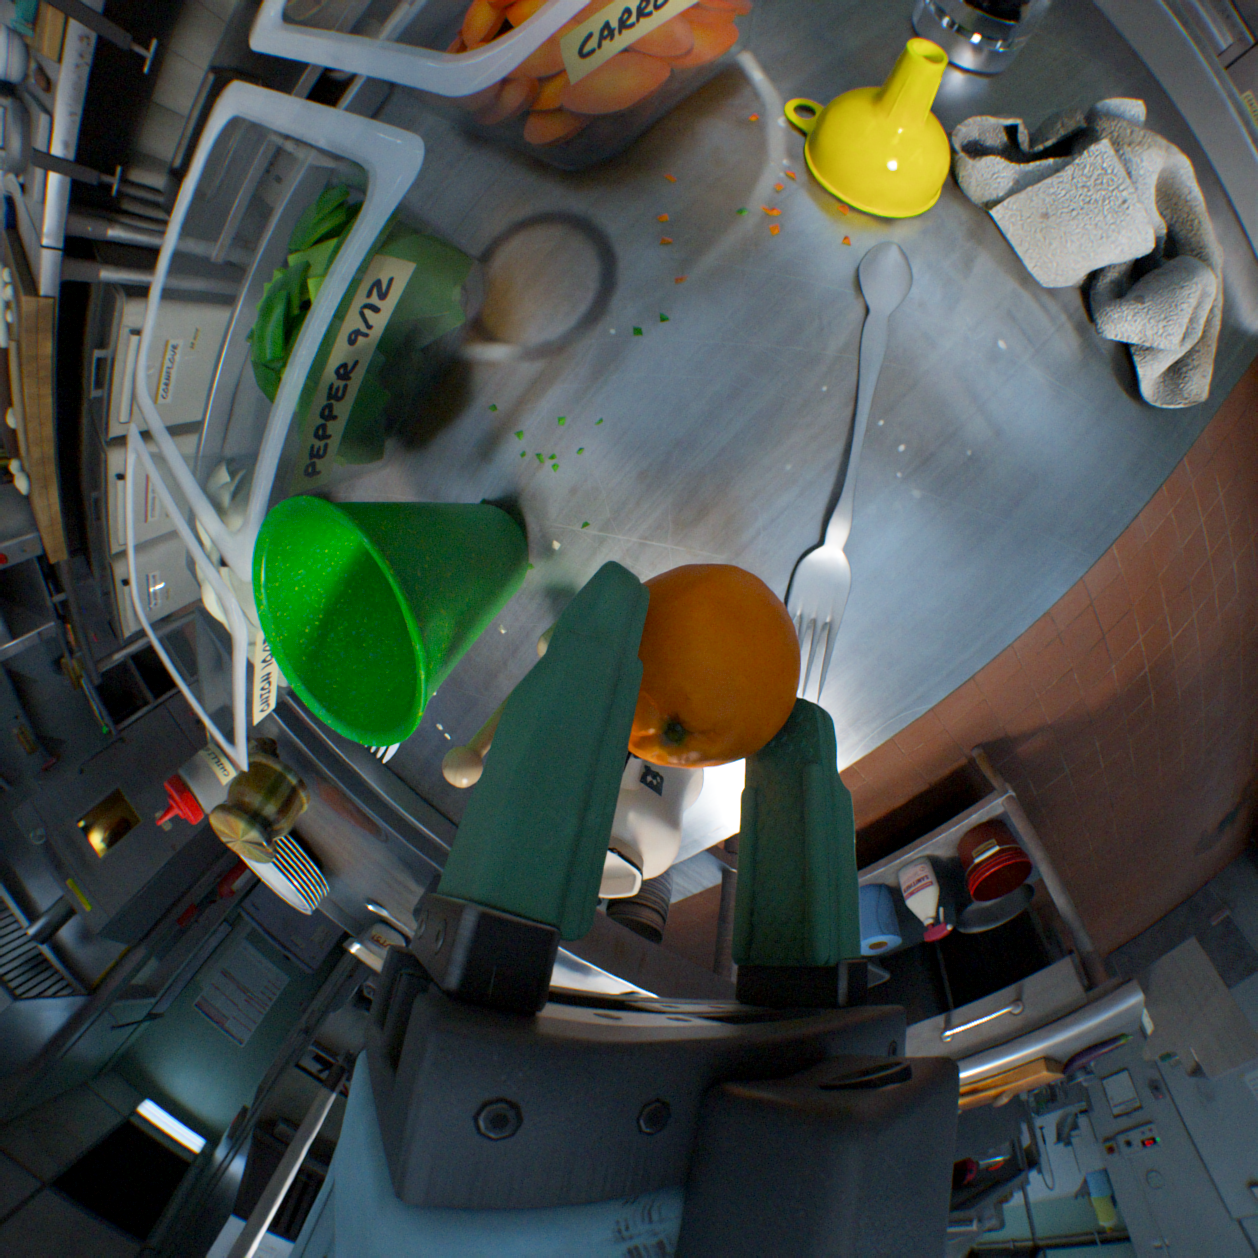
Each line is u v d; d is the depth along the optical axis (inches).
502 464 7.03
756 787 4.41
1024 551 5.75
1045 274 3.30
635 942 15.53
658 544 7.16
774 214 4.39
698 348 5.66
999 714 41.02
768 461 6.22
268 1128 25.92
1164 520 25.78
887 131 2.46
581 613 3.23
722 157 4.03
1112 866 47.43
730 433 6.15
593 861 2.02
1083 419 4.44
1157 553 27.57
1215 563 24.11
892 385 5.27
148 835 42.09
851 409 5.59
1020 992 18.71
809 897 3.03
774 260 4.79
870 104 2.25
